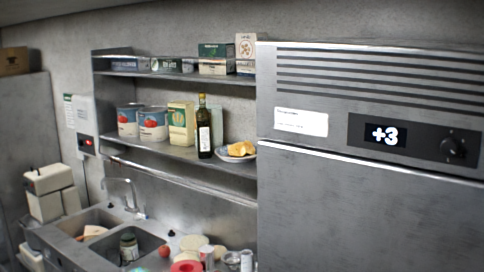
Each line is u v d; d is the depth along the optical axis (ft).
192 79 5.034
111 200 8.663
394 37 4.208
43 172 8.312
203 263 6.042
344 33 4.564
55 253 6.900
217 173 6.434
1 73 8.450
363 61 2.364
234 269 6.121
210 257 6.027
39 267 8.056
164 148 5.939
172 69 5.591
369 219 2.601
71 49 8.349
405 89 2.248
